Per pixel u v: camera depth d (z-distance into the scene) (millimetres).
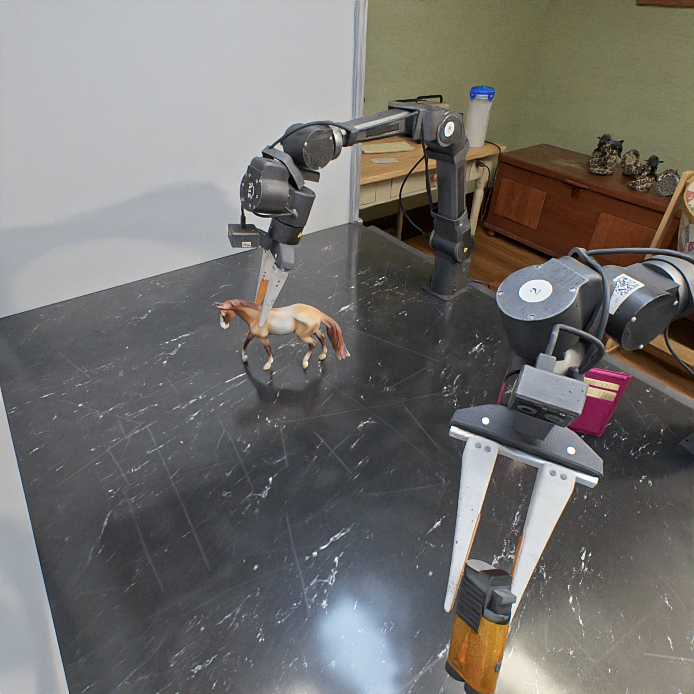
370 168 1904
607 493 687
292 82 1120
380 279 1169
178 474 698
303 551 608
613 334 397
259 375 876
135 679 493
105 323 998
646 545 624
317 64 1133
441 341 971
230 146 1110
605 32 2665
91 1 834
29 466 704
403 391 850
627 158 2577
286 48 1072
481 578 298
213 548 608
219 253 1235
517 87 3064
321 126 700
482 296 1114
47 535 618
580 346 397
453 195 946
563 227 2729
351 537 624
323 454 733
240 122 1095
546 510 338
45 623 504
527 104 3178
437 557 605
